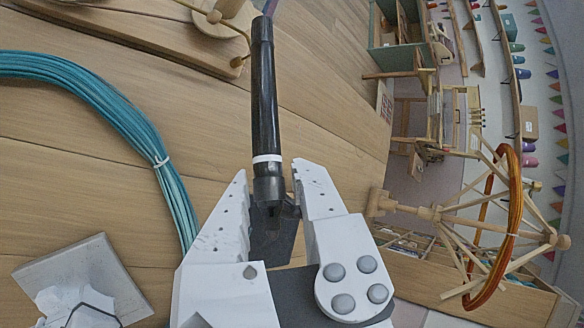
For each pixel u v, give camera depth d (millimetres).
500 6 1118
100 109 153
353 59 1895
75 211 156
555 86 846
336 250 57
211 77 275
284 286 55
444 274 806
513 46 1086
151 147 209
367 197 676
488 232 1350
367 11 2090
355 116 557
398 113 2373
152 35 181
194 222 268
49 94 116
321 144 466
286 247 431
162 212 250
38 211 117
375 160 684
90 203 173
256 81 109
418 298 869
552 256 758
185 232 251
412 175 1497
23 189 103
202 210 295
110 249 181
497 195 310
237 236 74
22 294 89
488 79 1471
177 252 268
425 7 1631
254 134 104
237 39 267
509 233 224
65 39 113
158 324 236
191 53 226
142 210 228
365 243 58
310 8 1393
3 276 75
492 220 1344
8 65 65
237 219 81
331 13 1584
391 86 2469
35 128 110
